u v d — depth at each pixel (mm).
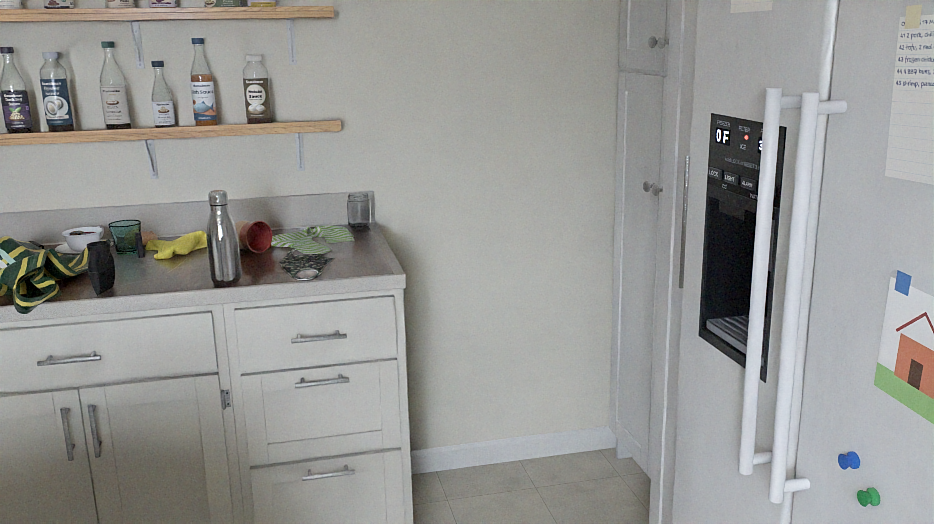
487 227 2849
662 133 2431
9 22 2379
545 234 2903
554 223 2900
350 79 2624
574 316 3008
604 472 2999
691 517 1690
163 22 2465
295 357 2177
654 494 2291
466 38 2671
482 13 2663
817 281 1230
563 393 3079
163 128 2406
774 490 1278
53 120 2364
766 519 1418
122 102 2407
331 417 2251
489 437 3057
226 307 2124
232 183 2625
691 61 1917
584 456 3112
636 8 2554
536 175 2841
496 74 2722
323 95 2618
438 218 2803
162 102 2433
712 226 1532
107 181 2543
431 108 2703
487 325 2942
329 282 2121
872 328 1123
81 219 2535
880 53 1068
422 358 2919
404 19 2614
